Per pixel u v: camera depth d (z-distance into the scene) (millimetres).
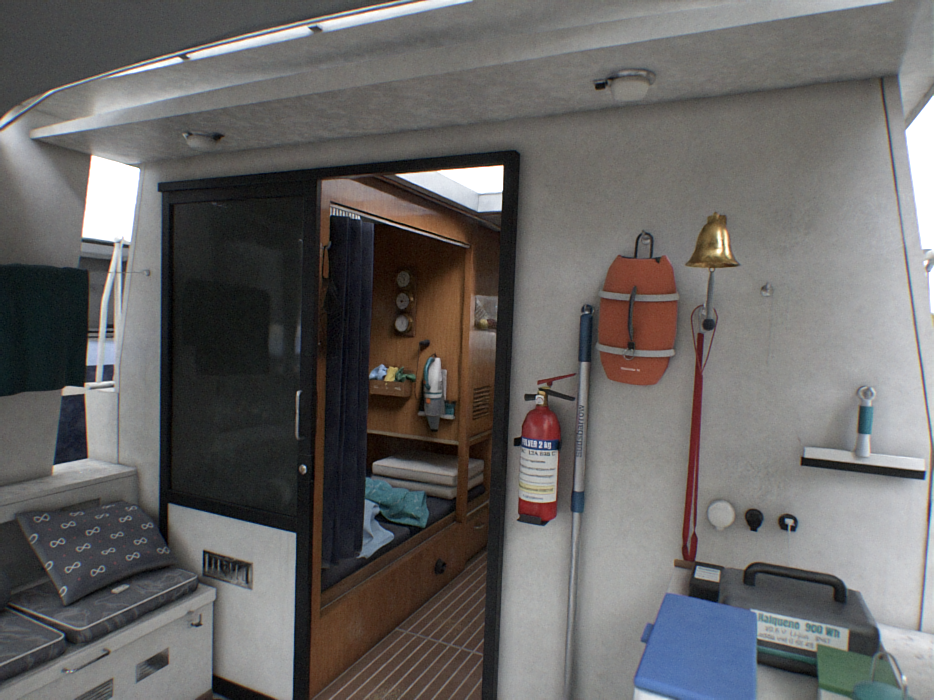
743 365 1486
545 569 1727
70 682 1757
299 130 1897
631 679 1633
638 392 1597
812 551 1436
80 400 3061
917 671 1186
